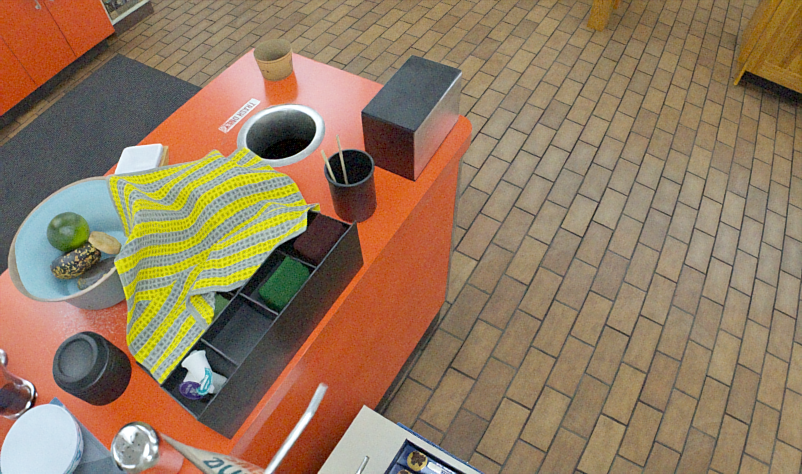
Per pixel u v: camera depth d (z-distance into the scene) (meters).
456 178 1.086
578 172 2.036
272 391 0.682
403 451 0.828
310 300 0.677
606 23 2.639
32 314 0.750
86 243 0.747
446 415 1.495
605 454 1.403
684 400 1.481
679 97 2.317
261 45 1.054
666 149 2.111
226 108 1.021
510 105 2.274
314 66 1.092
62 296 0.646
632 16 2.744
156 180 0.840
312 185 0.892
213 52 2.594
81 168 2.125
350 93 1.033
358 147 0.943
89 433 0.639
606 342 1.611
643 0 2.861
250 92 1.048
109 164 2.131
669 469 1.361
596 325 1.648
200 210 0.813
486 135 2.164
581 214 1.913
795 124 2.217
